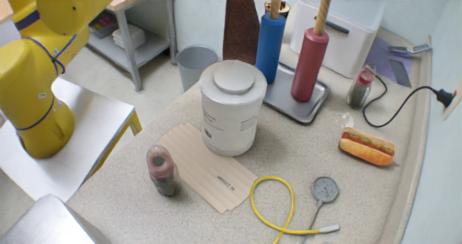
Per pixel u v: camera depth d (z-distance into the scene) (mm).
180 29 1942
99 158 625
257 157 590
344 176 557
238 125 506
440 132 460
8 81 429
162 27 2065
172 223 483
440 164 390
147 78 2053
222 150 565
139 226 472
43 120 557
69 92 765
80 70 2115
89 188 516
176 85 2007
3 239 258
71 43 612
